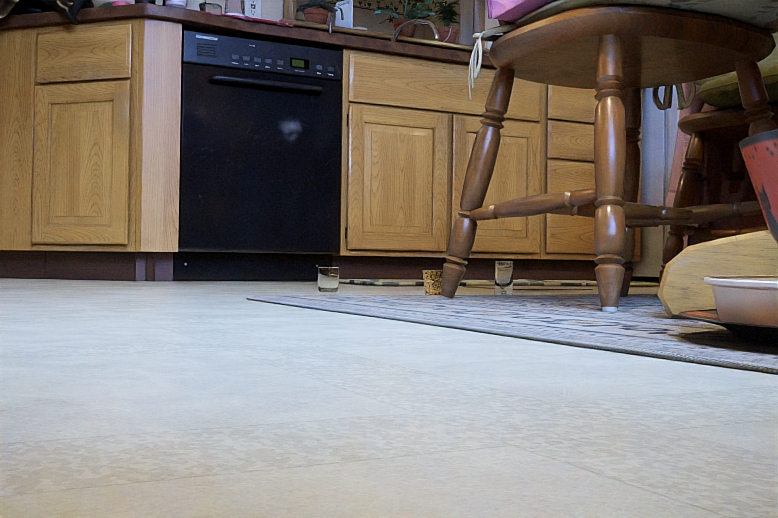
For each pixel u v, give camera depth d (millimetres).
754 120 1439
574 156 3683
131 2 3462
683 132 2230
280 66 3089
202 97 2966
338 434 349
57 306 1276
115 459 300
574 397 457
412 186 3330
